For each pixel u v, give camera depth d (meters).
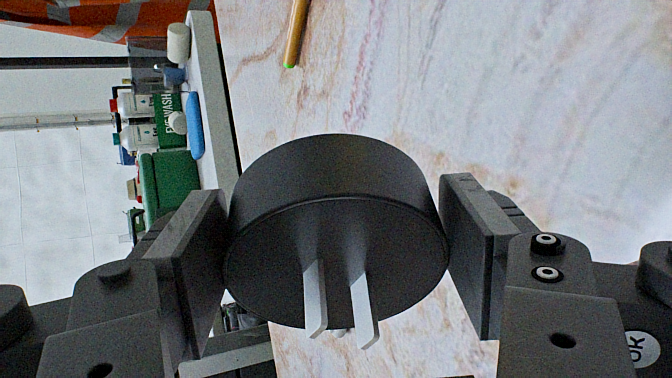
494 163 0.204
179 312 0.086
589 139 0.161
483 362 0.224
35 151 3.899
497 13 0.193
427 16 0.234
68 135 4.025
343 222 0.099
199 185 1.125
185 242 0.088
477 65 0.206
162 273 0.084
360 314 0.108
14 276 3.631
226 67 0.632
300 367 0.484
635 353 0.071
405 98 0.260
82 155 4.029
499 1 0.191
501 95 0.196
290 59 0.390
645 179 0.145
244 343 0.904
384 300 0.121
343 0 0.312
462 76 0.216
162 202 1.082
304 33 0.378
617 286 0.073
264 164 0.106
